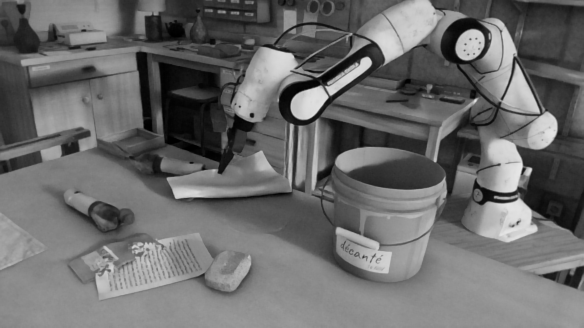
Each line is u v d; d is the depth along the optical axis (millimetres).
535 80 2201
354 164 895
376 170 914
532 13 2122
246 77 1027
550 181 2295
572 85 2108
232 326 688
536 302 765
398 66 2613
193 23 3319
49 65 2535
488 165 1221
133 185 1133
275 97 1052
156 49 2897
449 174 2620
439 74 2482
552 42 2108
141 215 993
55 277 778
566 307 754
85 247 868
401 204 727
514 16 2173
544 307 753
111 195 1077
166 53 2849
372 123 2166
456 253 900
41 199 1042
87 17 3239
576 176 2213
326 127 2789
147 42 3134
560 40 2087
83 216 978
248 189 1081
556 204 2270
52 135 1525
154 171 1194
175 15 3620
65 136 1521
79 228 932
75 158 1281
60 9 3064
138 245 867
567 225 2306
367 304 747
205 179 1134
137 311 709
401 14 978
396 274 796
